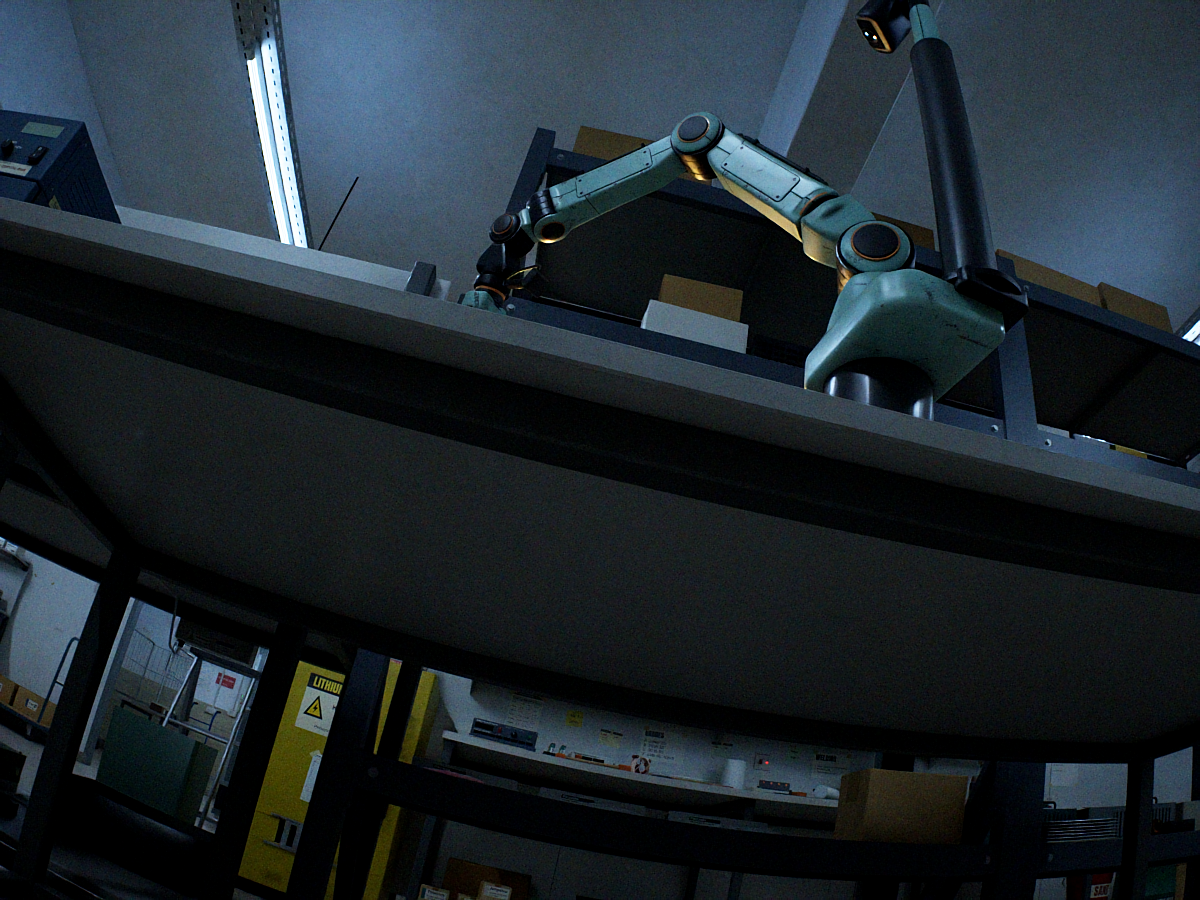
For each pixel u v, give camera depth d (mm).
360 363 484
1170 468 1640
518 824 1105
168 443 704
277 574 977
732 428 486
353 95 3382
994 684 833
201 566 1061
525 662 1054
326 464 651
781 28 2747
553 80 3149
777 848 1121
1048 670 773
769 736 1058
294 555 887
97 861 1034
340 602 1011
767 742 3599
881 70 2148
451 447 578
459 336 465
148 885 1043
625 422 487
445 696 3571
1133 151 2717
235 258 472
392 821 2770
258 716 1043
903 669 820
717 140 940
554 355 465
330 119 3519
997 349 1753
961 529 475
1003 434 1624
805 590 671
